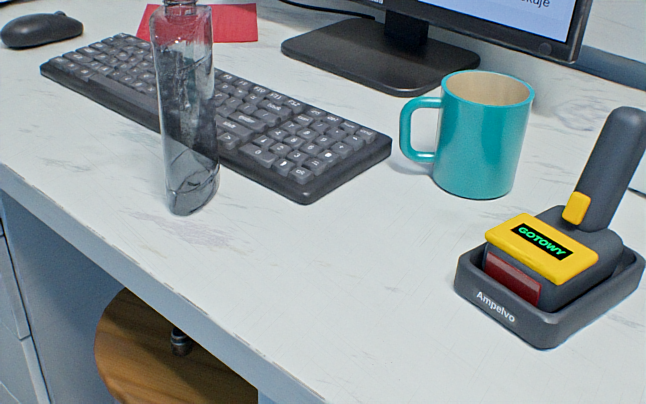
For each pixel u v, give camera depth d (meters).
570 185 0.669
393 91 0.820
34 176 0.653
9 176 0.673
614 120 0.490
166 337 0.877
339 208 0.623
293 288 0.530
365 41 0.944
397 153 0.710
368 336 0.489
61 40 0.952
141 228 0.588
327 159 0.651
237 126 0.703
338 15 1.071
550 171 0.690
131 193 0.633
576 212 0.501
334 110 0.789
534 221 0.516
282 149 0.666
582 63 0.943
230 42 0.959
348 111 0.788
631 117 0.482
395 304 0.518
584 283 0.494
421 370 0.463
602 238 0.506
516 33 0.746
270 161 0.651
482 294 0.504
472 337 0.491
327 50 0.912
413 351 0.478
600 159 0.497
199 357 0.851
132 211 0.609
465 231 0.599
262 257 0.560
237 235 0.584
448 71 0.865
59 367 1.044
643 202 0.647
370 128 0.711
